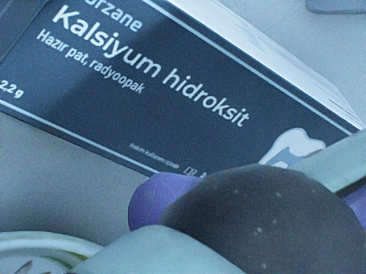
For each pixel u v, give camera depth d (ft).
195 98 0.624
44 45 0.540
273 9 0.707
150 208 0.357
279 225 0.176
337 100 0.743
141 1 0.540
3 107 0.569
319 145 0.718
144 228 0.189
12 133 0.716
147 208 0.358
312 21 0.733
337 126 0.706
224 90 0.628
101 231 0.860
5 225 0.804
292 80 0.654
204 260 0.167
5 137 0.717
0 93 0.558
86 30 0.543
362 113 0.855
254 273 0.171
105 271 0.168
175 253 0.169
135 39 0.562
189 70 0.600
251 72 0.623
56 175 0.774
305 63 0.771
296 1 0.709
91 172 0.787
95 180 0.798
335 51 0.772
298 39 0.744
